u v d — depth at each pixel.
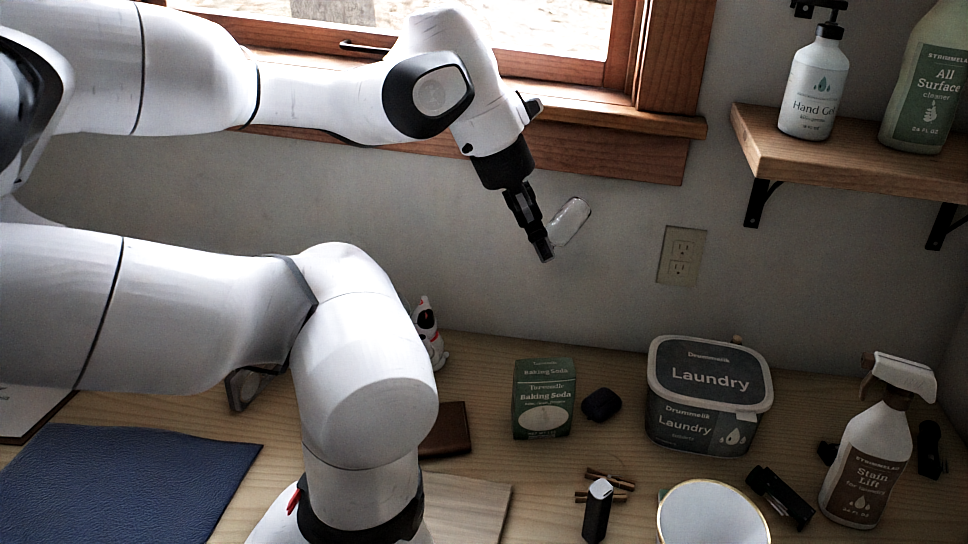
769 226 1.009
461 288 1.087
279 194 1.018
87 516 0.724
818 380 1.114
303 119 0.676
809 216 0.998
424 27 0.679
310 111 0.681
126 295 0.405
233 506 0.763
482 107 0.728
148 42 0.463
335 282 0.544
